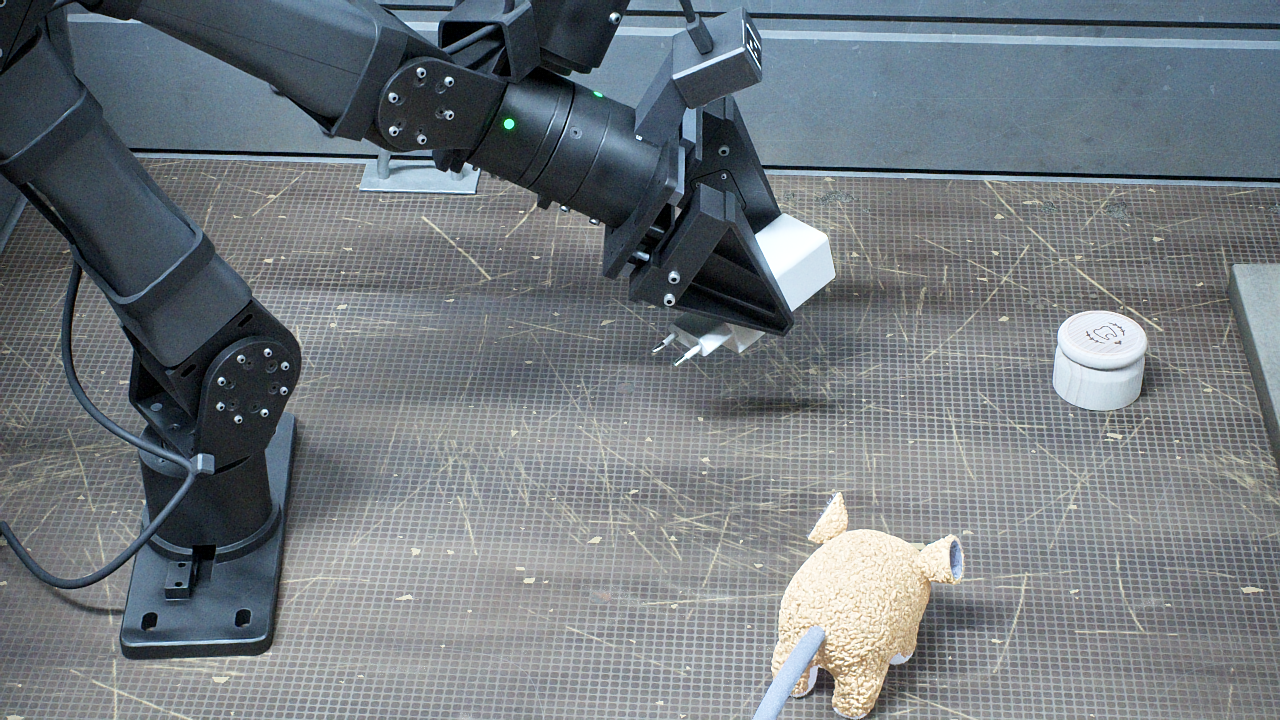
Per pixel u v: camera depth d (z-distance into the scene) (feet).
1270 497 4.333
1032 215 5.081
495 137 4.123
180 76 5.202
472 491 4.370
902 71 5.076
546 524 4.294
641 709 3.920
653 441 4.481
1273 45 4.988
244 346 3.950
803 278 4.408
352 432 4.513
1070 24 4.997
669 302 4.210
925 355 4.688
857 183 5.190
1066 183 5.180
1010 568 4.186
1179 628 4.061
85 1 3.516
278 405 4.055
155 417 4.130
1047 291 4.857
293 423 4.482
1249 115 5.082
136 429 4.528
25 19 3.427
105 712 3.929
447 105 3.972
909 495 4.348
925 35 5.032
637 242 4.173
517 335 4.756
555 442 4.482
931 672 3.982
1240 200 5.118
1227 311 4.794
